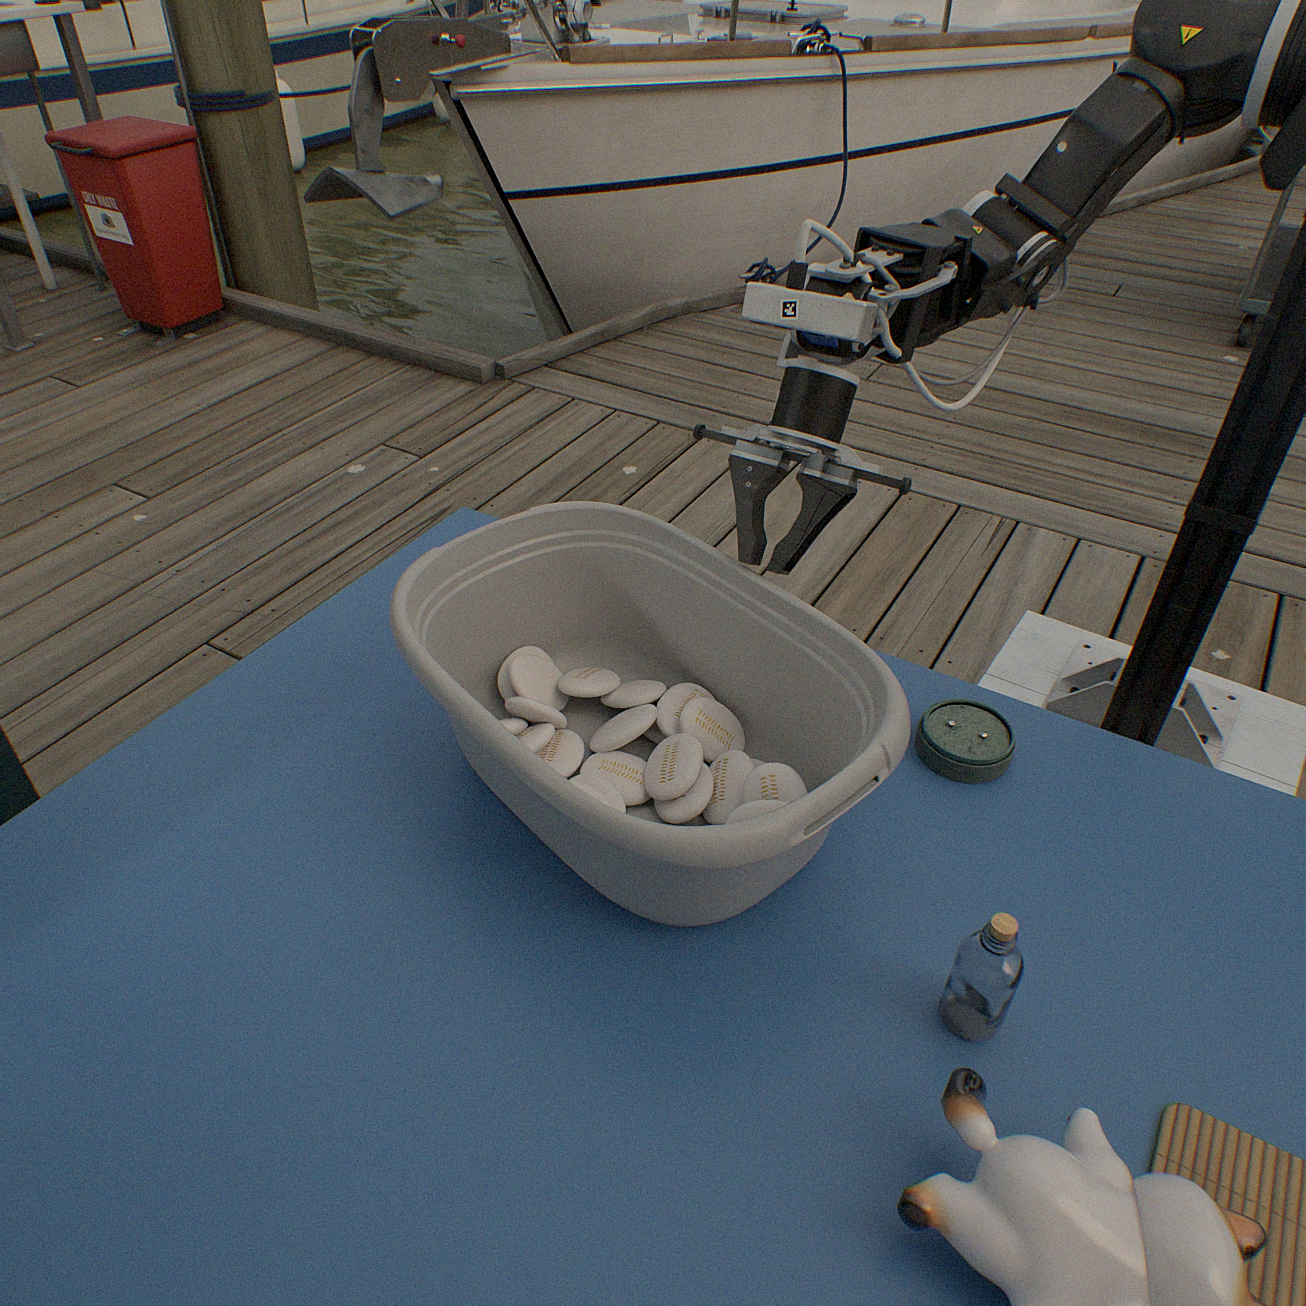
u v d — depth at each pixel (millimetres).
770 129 3622
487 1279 537
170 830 776
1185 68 799
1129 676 1142
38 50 6360
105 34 6667
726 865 582
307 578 2272
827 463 755
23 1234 553
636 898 675
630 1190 572
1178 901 729
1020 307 884
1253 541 2409
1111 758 841
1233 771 1163
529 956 690
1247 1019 656
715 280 3947
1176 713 1132
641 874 648
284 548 2366
